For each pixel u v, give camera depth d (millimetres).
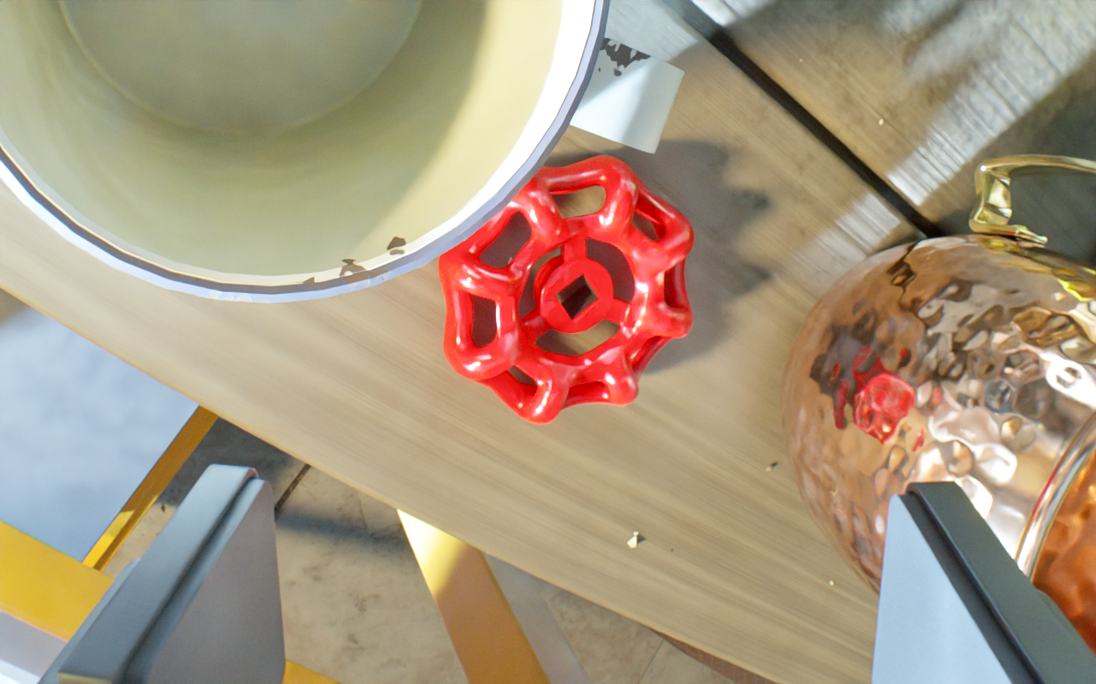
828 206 245
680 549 245
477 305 218
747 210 237
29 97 127
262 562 104
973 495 165
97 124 152
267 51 195
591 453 232
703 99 230
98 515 670
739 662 257
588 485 233
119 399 666
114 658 73
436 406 218
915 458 177
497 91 146
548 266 213
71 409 656
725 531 249
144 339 197
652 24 223
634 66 143
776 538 255
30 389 646
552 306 211
